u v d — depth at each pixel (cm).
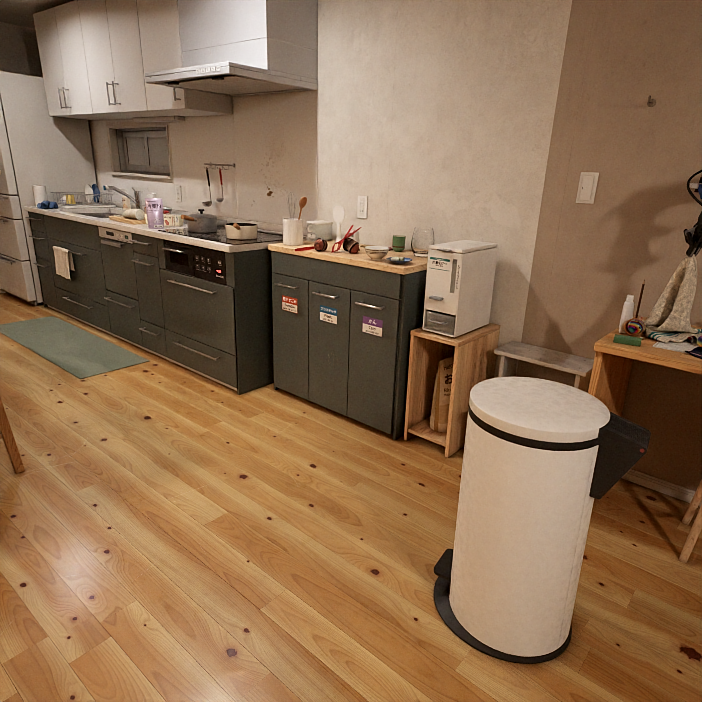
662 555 187.7
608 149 209.2
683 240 199.8
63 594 162.5
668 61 191.5
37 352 358.4
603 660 146.8
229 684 136.1
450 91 246.1
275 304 292.2
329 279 261.1
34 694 133.2
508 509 132.8
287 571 173.2
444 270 226.6
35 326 412.6
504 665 143.8
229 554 179.9
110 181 469.0
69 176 464.7
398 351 244.7
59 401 288.8
